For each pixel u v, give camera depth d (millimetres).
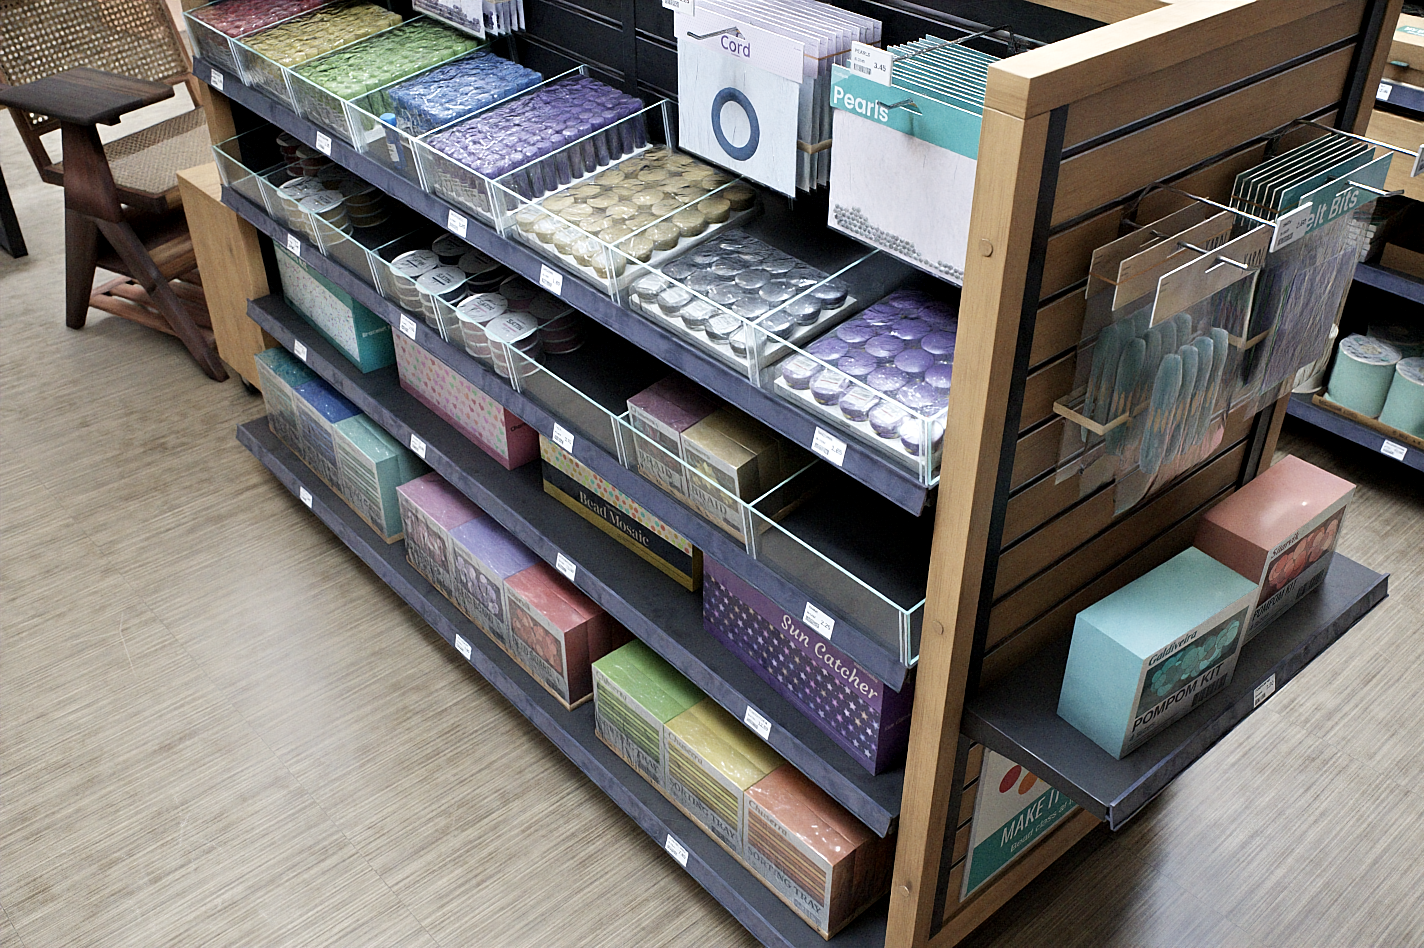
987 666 1580
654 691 2021
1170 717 1526
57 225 4068
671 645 1936
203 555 2777
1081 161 1239
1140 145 1295
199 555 2776
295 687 2464
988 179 1188
